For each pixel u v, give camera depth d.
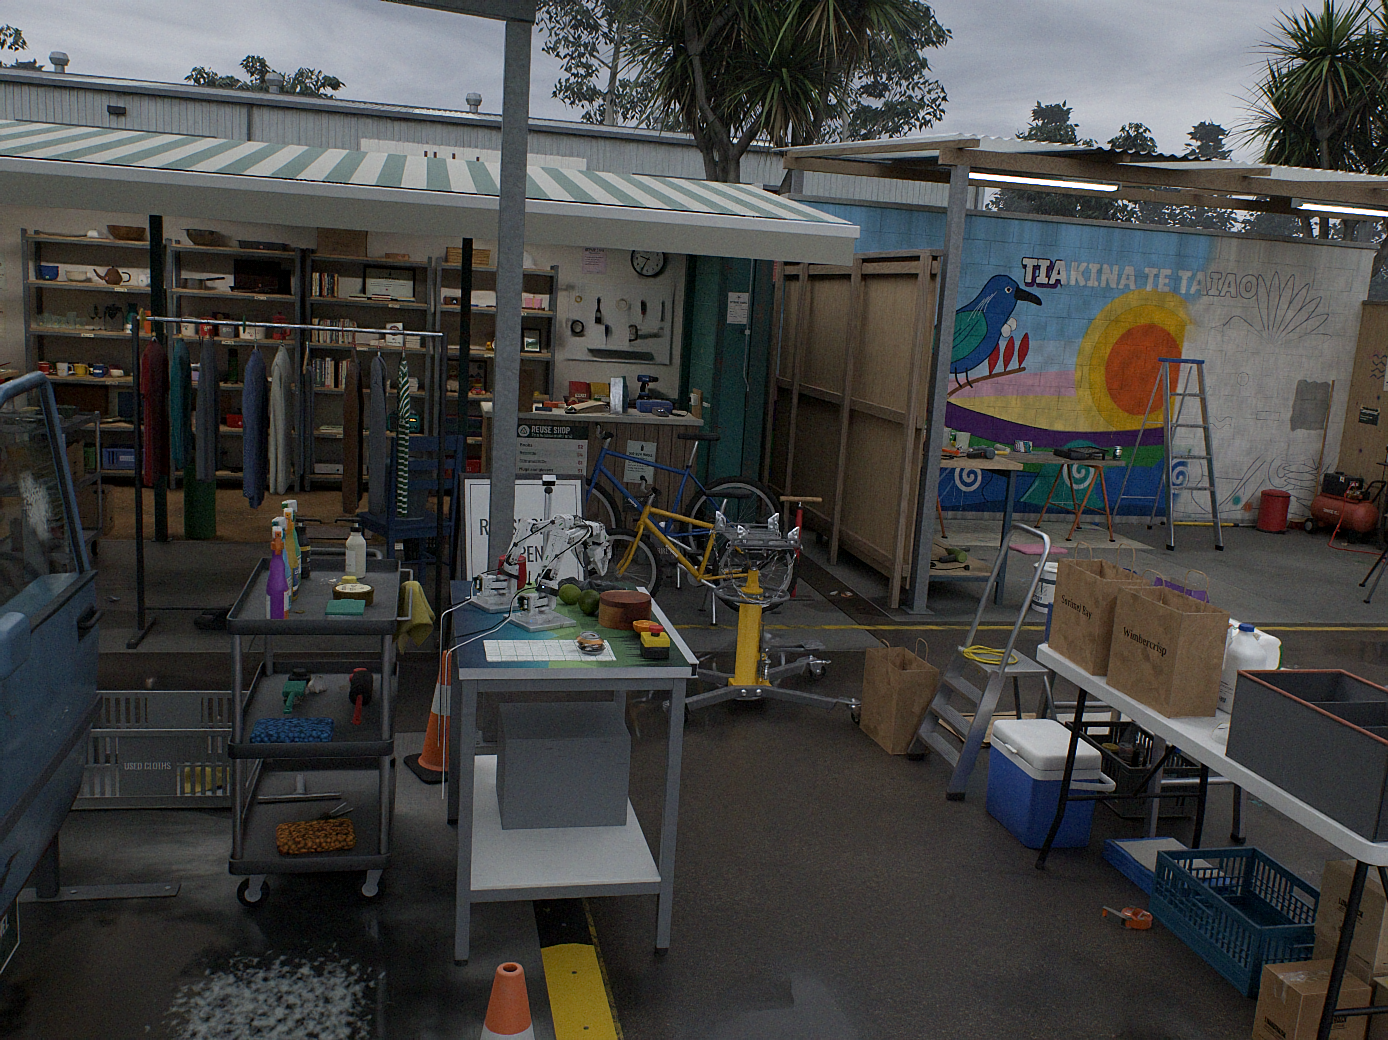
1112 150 6.877
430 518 6.942
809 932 3.553
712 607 6.837
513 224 4.486
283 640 6.017
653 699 5.500
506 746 3.516
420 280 10.265
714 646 6.397
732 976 3.296
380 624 3.347
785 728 5.238
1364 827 2.625
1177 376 11.046
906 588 7.467
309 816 3.784
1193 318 10.969
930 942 3.541
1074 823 4.218
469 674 3.097
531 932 3.453
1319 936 3.310
